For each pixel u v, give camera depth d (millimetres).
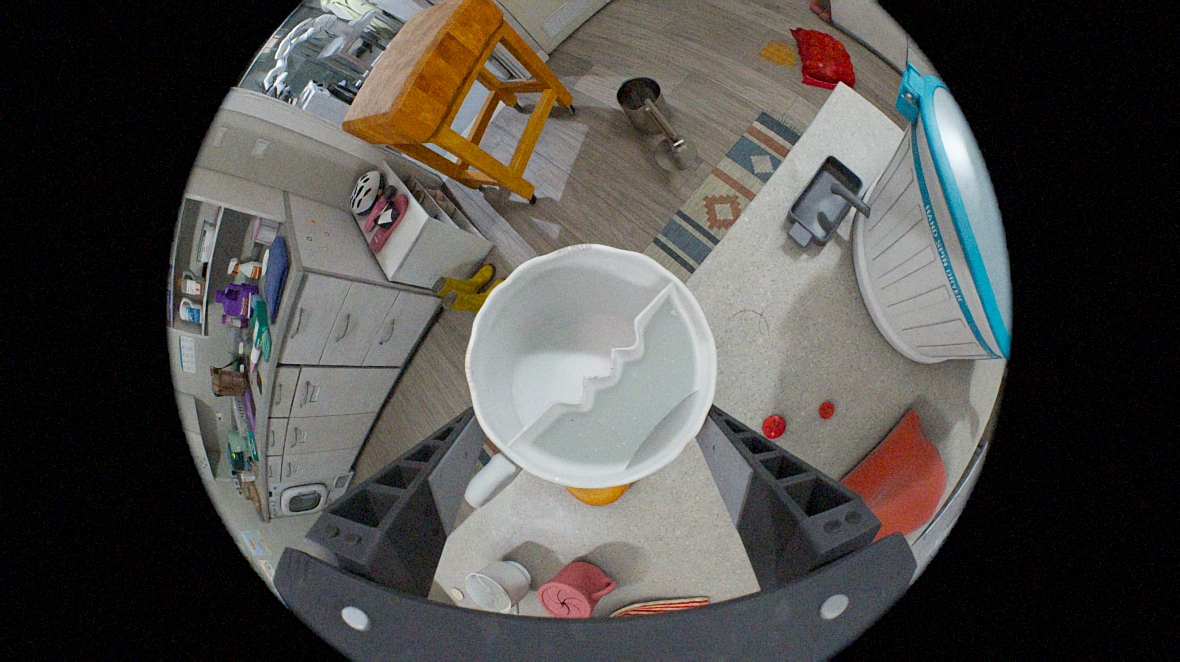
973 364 266
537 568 503
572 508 492
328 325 1214
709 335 135
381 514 76
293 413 1283
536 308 171
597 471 125
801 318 404
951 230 135
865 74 1060
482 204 1785
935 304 198
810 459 378
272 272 945
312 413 1400
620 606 443
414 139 991
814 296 399
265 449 1192
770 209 429
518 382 190
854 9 749
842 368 376
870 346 362
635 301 172
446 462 99
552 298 172
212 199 622
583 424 129
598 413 131
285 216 1059
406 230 1345
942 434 285
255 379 1129
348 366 1463
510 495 533
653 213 1442
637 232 1461
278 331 985
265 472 1245
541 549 504
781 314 414
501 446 120
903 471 281
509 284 142
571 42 1709
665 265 1401
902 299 264
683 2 1468
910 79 126
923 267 201
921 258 198
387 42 2717
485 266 1689
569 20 1616
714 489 422
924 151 146
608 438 128
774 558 65
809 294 402
